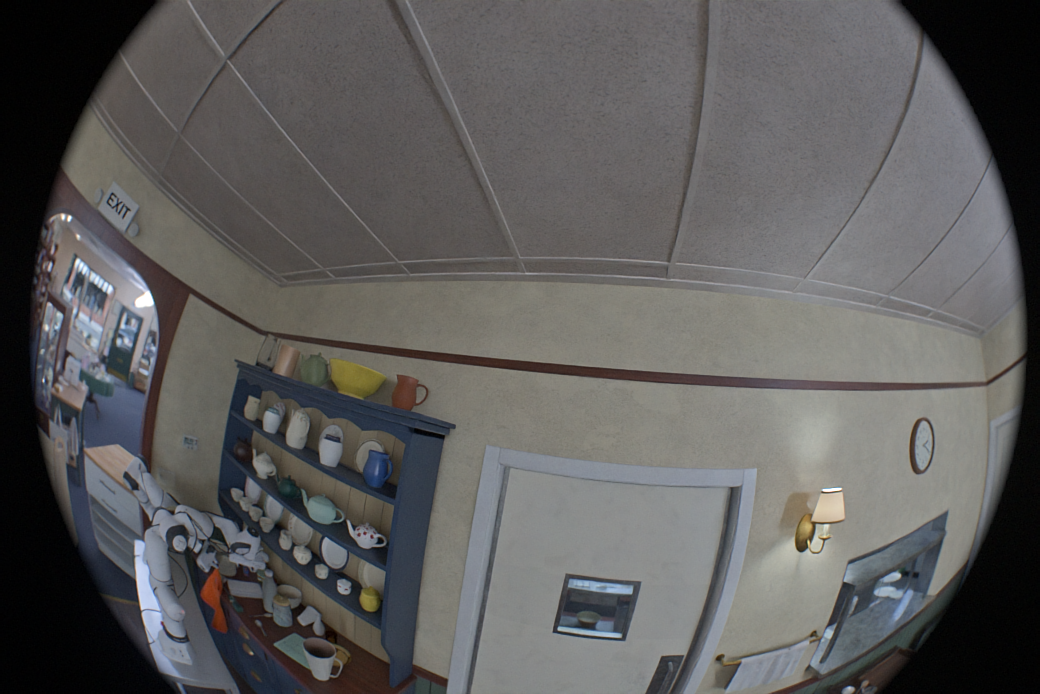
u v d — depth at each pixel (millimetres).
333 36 384
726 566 749
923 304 626
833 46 182
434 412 1234
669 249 1000
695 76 432
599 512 999
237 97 456
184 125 445
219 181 803
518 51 469
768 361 993
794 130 436
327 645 603
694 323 1129
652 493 981
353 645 795
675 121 557
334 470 999
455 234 1136
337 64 465
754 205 704
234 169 757
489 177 847
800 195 596
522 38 438
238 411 1313
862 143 337
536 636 831
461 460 1132
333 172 843
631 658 707
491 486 1057
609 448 1034
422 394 1278
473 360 1267
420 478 991
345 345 1472
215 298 1340
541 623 855
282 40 341
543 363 1195
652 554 888
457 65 509
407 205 1000
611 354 1164
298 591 947
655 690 593
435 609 897
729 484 862
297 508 970
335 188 921
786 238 766
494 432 1149
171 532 353
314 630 749
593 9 351
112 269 2480
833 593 495
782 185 598
